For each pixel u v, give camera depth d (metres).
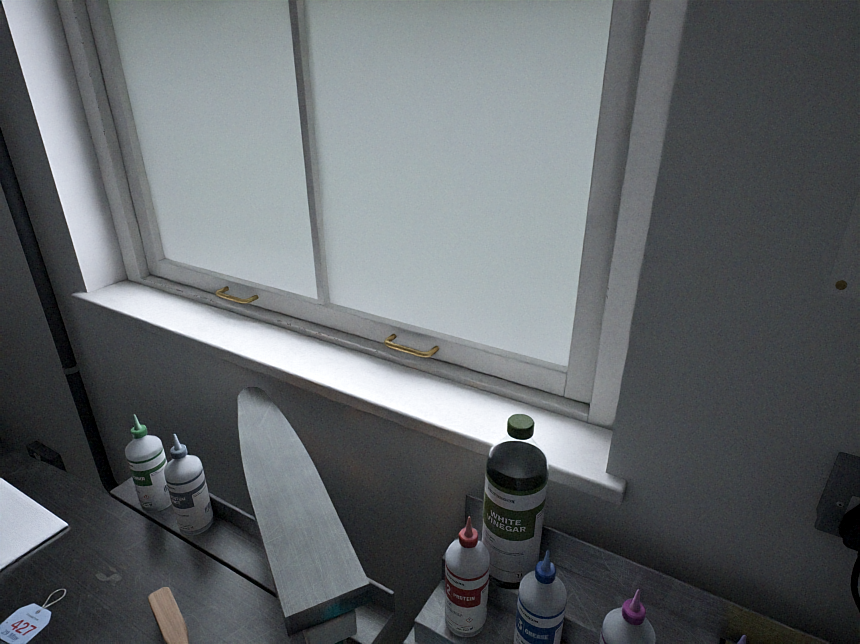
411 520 1.017
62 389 1.605
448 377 0.974
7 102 1.173
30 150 1.200
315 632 0.649
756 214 0.553
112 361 1.380
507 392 0.921
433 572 1.043
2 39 1.096
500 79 0.776
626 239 0.727
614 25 0.663
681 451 0.692
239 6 0.954
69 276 1.326
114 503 0.996
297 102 0.969
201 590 0.838
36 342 1.572
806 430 0.607
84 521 0.959
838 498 0.583
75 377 1.449
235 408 1.175
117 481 1.658
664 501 0.732
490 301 0.923
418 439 0.926
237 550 0.903
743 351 0.609
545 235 0.829
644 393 0.688
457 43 0.787
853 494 0.574
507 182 0.828
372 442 0.989
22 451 2.004
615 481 0.746
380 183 0.945
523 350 0.926
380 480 1.019
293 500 0.782
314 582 0.663
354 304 1.084
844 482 0.574
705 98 0.538
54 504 0.994
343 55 0.887
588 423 0.861
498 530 0.714
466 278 0.930
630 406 0.704
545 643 0.668
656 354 0.661
